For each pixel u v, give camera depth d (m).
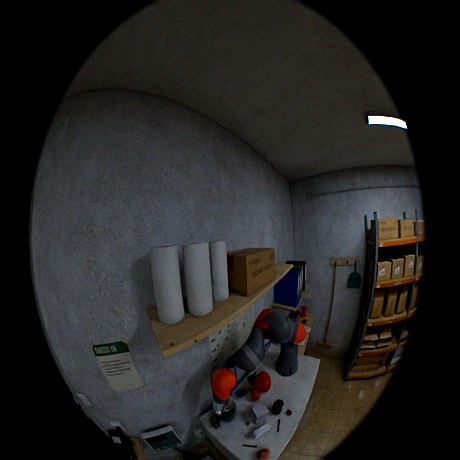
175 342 0.290
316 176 1.564
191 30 0.166
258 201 1.125
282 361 0.797
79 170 0.215
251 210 1.034
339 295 1.312
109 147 0.319
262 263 0.657
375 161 0.647
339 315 1.269
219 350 0.724
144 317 0.432
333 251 1.428
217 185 0.775
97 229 0.309
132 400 0.260
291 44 0.195
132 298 0.405
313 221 1.669
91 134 0.228
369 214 0.927
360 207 1.047
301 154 1.136
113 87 0.235
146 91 0.393
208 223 0.717
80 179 0.227
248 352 0.512
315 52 0.170
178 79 0.405
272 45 0.236
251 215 1.030
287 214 1.741
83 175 0.237
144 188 0.464
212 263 0.540
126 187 0.402
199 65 0.357
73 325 0.150
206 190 0.713
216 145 0.779
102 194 0.321
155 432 0.213
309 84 0.379
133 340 0.373
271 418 0.410
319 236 1.603
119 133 0.345
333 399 0.522
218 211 0.774
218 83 0.479
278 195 1.510
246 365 0.479
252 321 1.003
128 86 0.298
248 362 0.481
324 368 1.102
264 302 1.158
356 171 1.024
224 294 0.552
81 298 0.221
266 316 0.636
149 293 0.464
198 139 0.674
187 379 0.532
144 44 0.136
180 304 0.409
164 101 0.493
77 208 0.229
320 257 1.593
